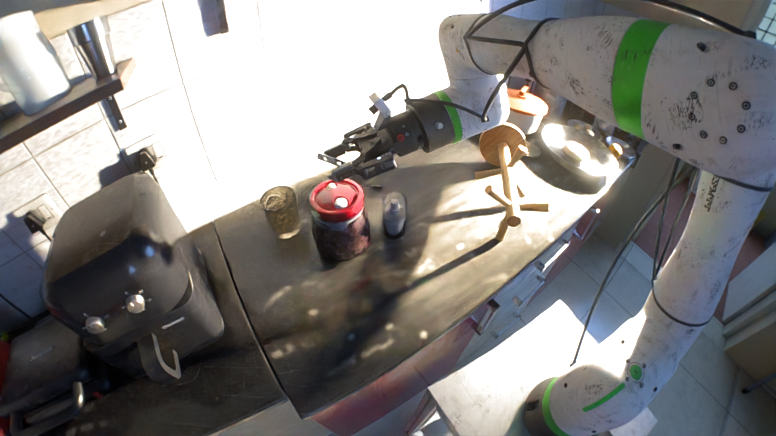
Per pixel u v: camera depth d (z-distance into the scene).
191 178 0.689
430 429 1.137
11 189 0.364
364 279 0.683
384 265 0.710
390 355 0.562
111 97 0.440
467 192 0.886
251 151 0.760
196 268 0.560
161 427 0.408
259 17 0.551
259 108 0.700
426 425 1.045
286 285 0.666
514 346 0.598
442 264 0.713
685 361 1.188
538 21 0.310
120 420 0.395
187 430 0.416
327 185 0.675
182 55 0.499
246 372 0.519
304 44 0.660
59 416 0.305
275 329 0.590
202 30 0.493
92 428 0.367
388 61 0.833
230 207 0.819
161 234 0.407
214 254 0.718
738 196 0.226
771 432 0.768
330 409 0.598
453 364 1.163
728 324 1.246
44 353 0.363
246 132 0.718
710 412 0.947
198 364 0.516
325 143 0.893
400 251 0.738
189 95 0.565
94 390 0.397
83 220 0.370
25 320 0.496
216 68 0.568
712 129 0.142
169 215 0.495
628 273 1.674
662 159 1.307
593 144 1.078
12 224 0.392
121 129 0.493
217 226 0.785
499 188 0.902
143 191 0.433
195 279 0.511
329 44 0.698
